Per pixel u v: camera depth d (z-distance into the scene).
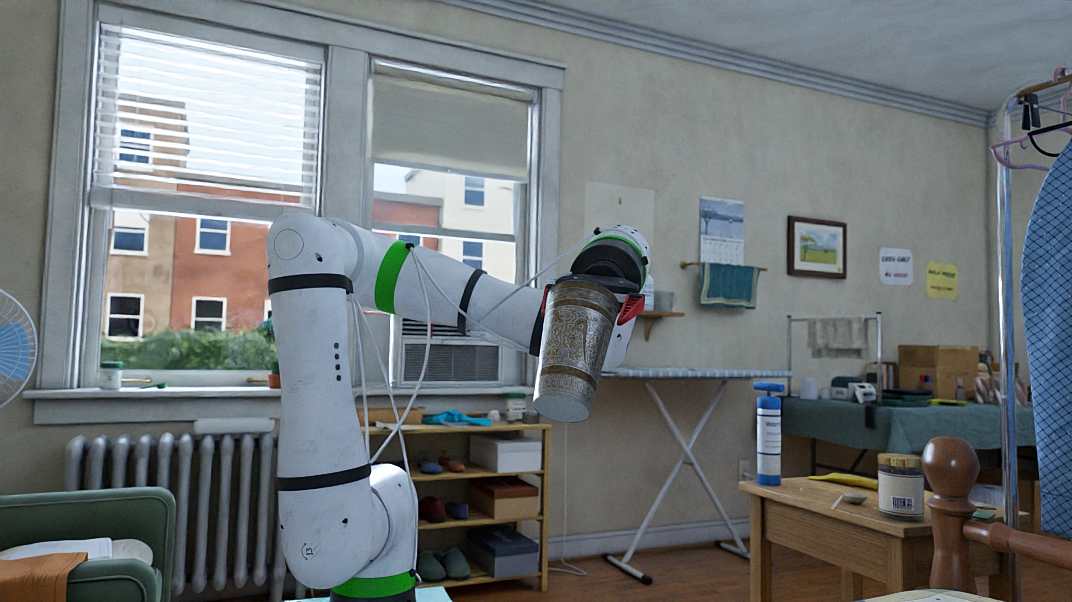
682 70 3.608
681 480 3.484
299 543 0.924
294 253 0.963
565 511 3.116
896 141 4.251
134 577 1.202
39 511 1.679
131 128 2.596
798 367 3.840
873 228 4.134
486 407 3.054
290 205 2.822
